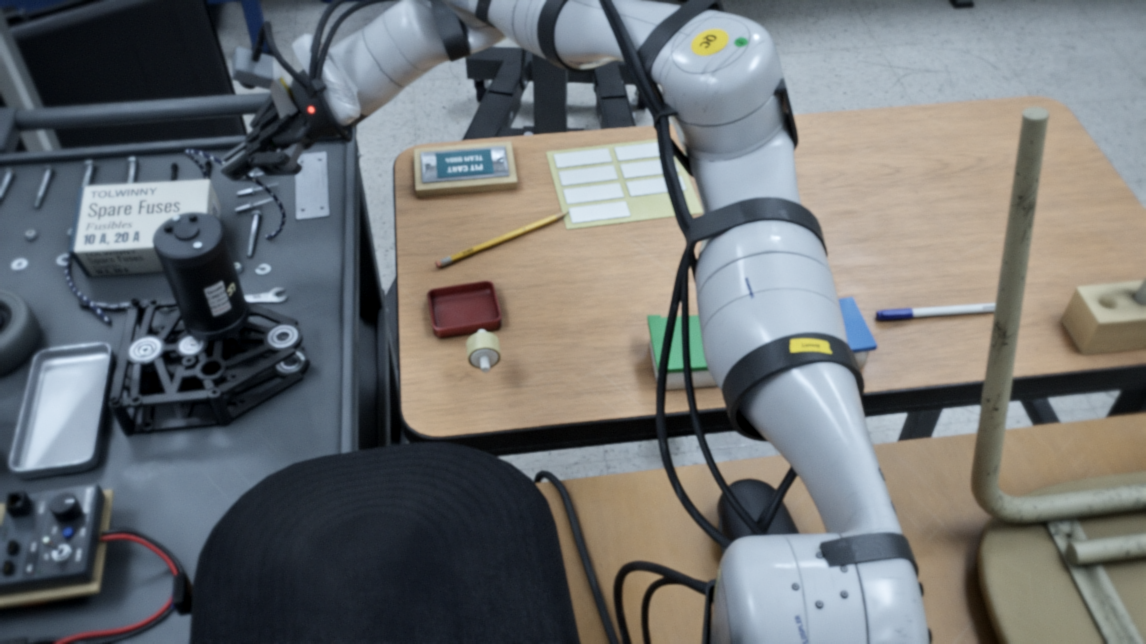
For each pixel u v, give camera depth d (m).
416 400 1.022
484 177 1.230
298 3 2.949
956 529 0.950
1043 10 2.939
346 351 1.081
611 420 1.009
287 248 1.202
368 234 1.415
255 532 0.408
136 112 1.353
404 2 1.025
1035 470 0.994
